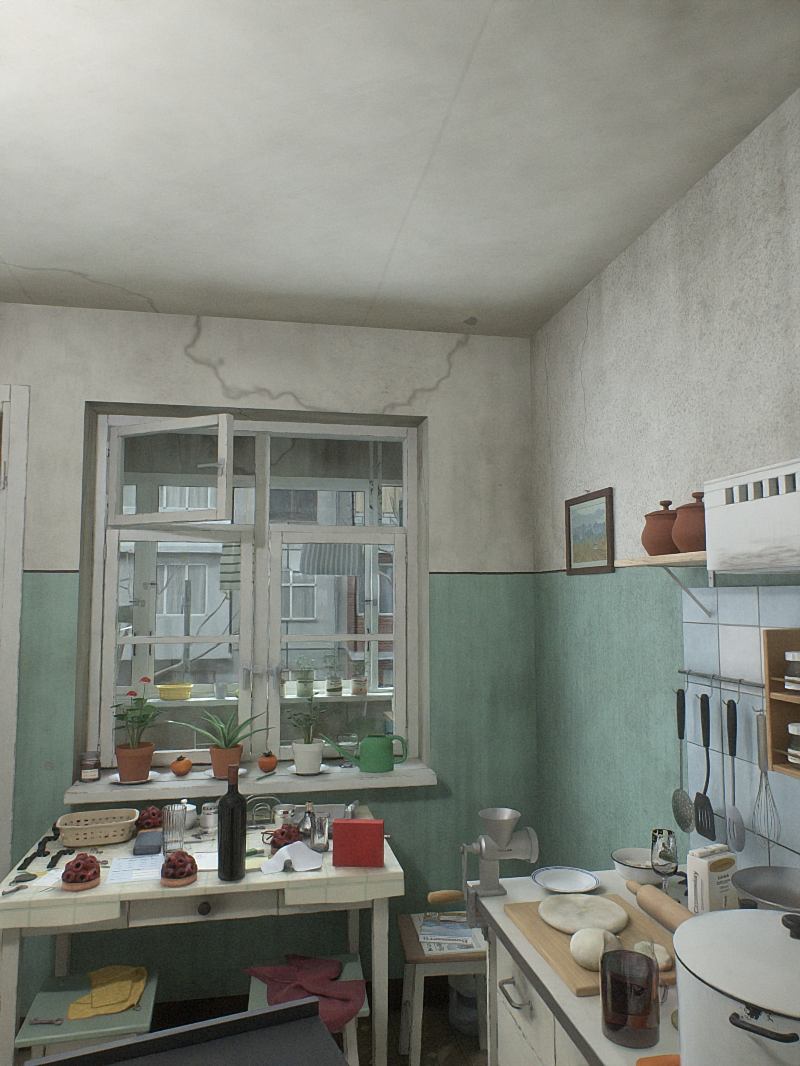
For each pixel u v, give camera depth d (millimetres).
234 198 2010
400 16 1381
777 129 1641
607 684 2387
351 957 2269
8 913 1923
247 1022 1089
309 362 2918
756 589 1671
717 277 1847
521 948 1449
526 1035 1463
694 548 1677
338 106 1634
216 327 2859
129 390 2777
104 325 2779
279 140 1755
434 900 1688
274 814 2449
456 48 1462
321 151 1799
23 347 2717
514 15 1379
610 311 2402
